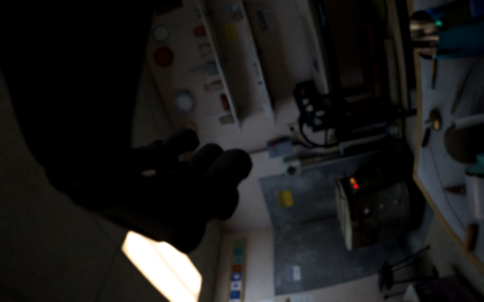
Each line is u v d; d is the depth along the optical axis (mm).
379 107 2343
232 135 2669
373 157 2661
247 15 2067
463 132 313
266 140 2671
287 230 3166
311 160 2641
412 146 2055
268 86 2387
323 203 3024
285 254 2844
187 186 106
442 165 463
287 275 2576
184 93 2448
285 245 2963
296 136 2625
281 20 2067
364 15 1886
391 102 2235
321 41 1549
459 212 401
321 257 2642
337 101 1680
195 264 2412
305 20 1720
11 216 734
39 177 930
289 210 3108
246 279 2698
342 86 2322
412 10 418
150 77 2350
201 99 2495
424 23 311
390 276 1758
